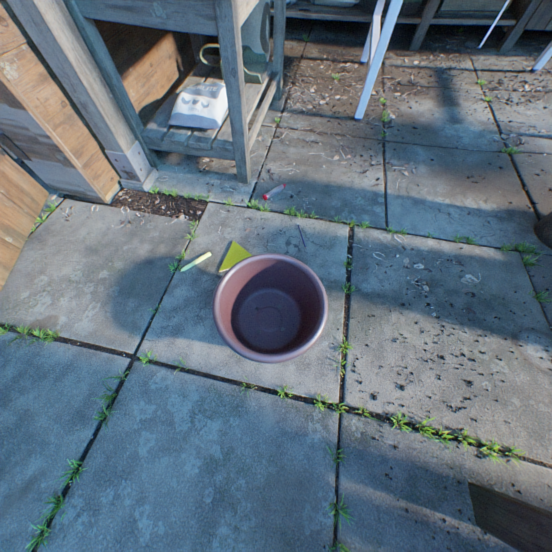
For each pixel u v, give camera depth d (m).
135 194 1.012
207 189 1.022
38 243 0.876
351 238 0.899
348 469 0.554
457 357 0.679
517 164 1.102
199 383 0.642
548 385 0.648
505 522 0.462
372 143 1.199
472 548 0.500
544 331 0.720
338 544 0.499
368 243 0.881
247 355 0.527
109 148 0.883
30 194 0.888
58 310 0.745
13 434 0.590
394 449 0.573
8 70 0.628
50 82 0.715
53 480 0.547
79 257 0.845
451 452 0.572
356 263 0.837
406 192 1.020
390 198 1.001
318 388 0.635
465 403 0.623
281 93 1.392
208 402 0.619
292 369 0.659
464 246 0.875
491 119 1.290
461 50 1.718
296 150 1.165
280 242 0.882
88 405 0.617
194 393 0.630
